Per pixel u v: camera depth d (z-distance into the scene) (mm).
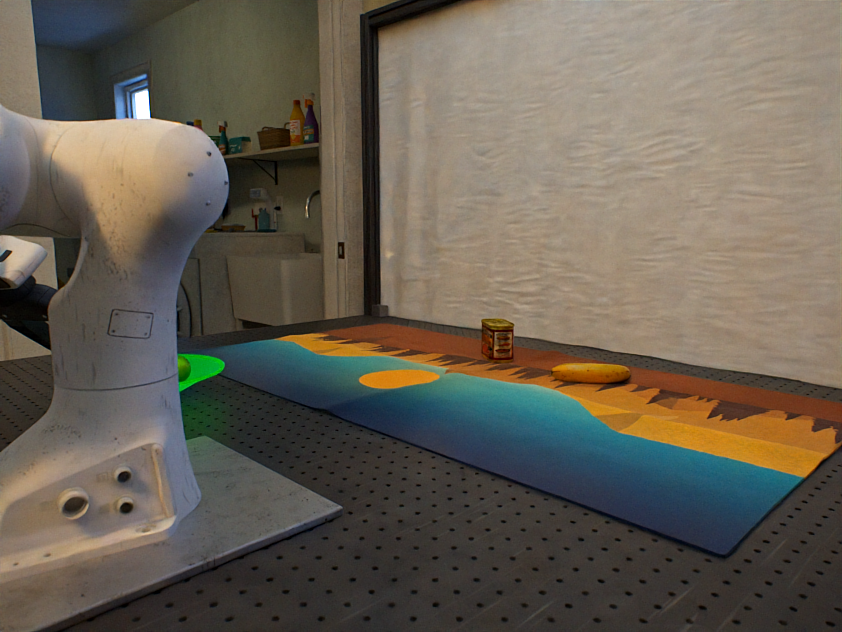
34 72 1485
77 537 572
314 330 1789
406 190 1958
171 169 533
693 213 1345
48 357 1425
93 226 548
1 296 856
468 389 1146
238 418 985
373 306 2063
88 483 572
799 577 551
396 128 1973
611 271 1497
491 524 642
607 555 584
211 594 521
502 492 718
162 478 605
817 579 549
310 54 3706
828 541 614
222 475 740
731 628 481
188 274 3436
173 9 4714
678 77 1347
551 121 1577
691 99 1330
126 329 585
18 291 865
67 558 548
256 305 3258
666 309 1414
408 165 1941
